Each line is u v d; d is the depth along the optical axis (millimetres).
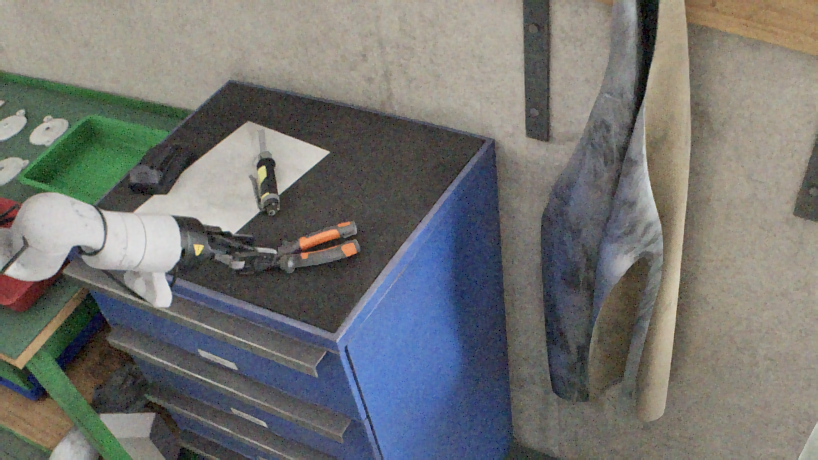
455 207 1272
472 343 1584
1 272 763
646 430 1842
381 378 1253
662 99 1028
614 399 1797
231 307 1130
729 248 1295
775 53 978
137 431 1736
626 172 1104
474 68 1209
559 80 1163
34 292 1313
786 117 1049
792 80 999
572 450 2063
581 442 2011
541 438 2082
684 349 1554
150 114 1624
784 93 1020
